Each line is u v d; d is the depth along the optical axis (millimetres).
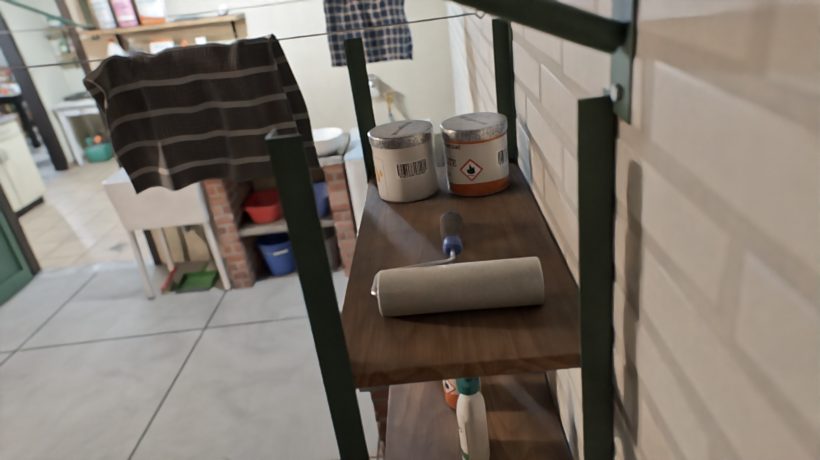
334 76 3940
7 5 6743
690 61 347
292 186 520
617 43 443
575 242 700
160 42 3769
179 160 1265
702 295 366
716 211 334
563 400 930
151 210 3759
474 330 652
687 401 412
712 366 361
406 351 634
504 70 1085
